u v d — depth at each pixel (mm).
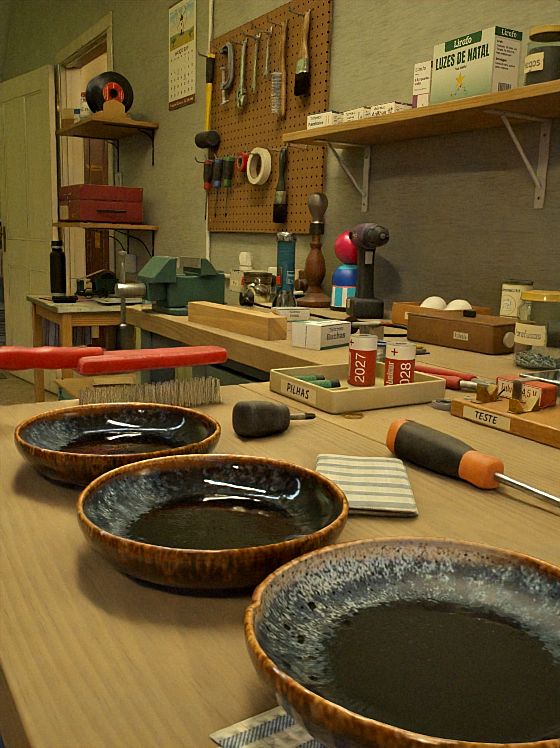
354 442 626
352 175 1913
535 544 424
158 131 3030
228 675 288
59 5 4165
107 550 340
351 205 1926
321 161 1993
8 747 289
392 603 317
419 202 1700
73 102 4306
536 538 433
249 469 464
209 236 2659
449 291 1635
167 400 717
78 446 538
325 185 2022
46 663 292
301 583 315
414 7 1669
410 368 784
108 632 316
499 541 427
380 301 1607
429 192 1669
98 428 581
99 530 343
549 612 303
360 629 295
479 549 335
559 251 1377
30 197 4604
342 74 1920
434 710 244
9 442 592
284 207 2140
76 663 293
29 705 266
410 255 1739
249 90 2307
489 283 1532
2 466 532
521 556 324
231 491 452
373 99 1818
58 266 3390
